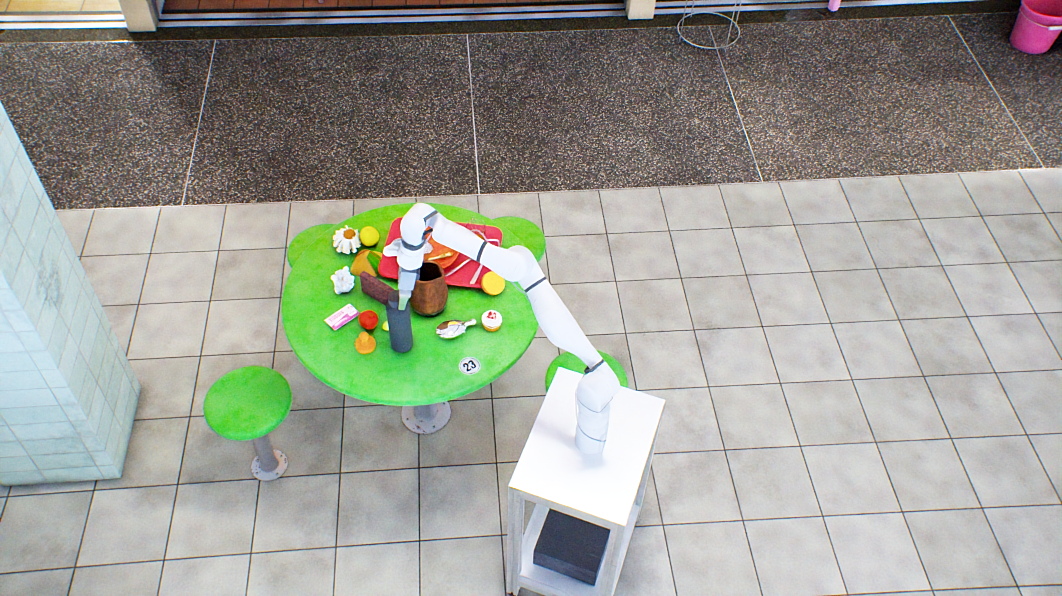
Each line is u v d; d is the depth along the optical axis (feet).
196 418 12.744
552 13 18.920
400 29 18.498
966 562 11.662
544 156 16.235
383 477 12.218
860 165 16.214
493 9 18.969
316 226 13.021
